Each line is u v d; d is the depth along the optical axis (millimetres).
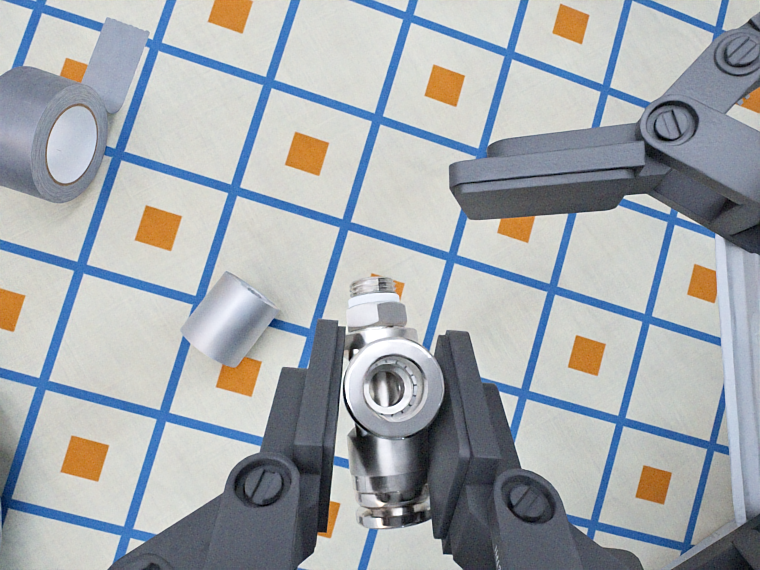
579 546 80
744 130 91
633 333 388
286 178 358
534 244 380
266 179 356
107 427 338
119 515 337
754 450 112
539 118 384
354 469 117
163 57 350
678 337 393
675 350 392
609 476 382
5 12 337
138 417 341
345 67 366
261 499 77
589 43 391
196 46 353
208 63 354
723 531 386
